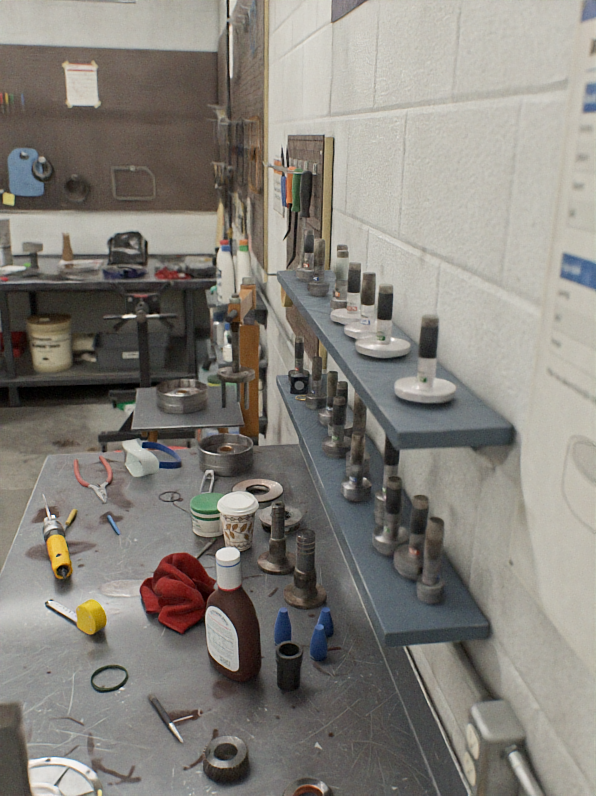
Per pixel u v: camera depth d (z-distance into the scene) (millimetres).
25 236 5721
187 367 5313
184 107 5579
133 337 5498
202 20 5423
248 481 1991
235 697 1254
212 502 1765
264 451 2237
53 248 5781
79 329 6021
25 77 5343
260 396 3187
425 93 1058
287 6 2273
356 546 1048
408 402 869
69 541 1722
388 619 890
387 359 1038
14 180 5538
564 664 719
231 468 2058
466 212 923
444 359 1019
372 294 1122
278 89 2531
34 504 1891
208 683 1285
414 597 933
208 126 5650
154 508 1883
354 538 1068
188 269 4969
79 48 5338
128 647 1371
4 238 5106
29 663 1325
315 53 1857
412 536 968
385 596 934
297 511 1820
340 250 1279
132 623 1439
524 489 776
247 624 1243
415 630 871
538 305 749
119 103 5499
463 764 871
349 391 1611
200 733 1177
